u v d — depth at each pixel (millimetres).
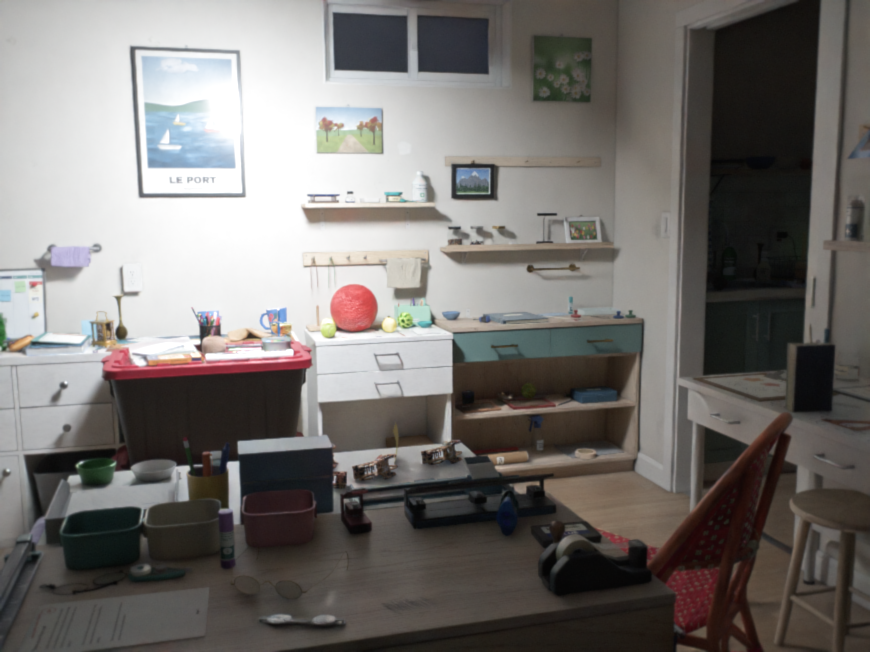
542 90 4046
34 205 3535
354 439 4016
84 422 3279
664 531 3371
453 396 3814
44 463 3500
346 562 1263
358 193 3893
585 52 4077
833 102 2745
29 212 3533
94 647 1020
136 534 1265
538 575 1195
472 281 4097
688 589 1896
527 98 4052
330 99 3804
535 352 3875
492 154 4042
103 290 3651
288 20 3712
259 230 3795
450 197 4013
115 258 3647
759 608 2719
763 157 4216
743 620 1935
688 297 3710
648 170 3915
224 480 1463
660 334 3880
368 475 1722
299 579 1206
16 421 3221
